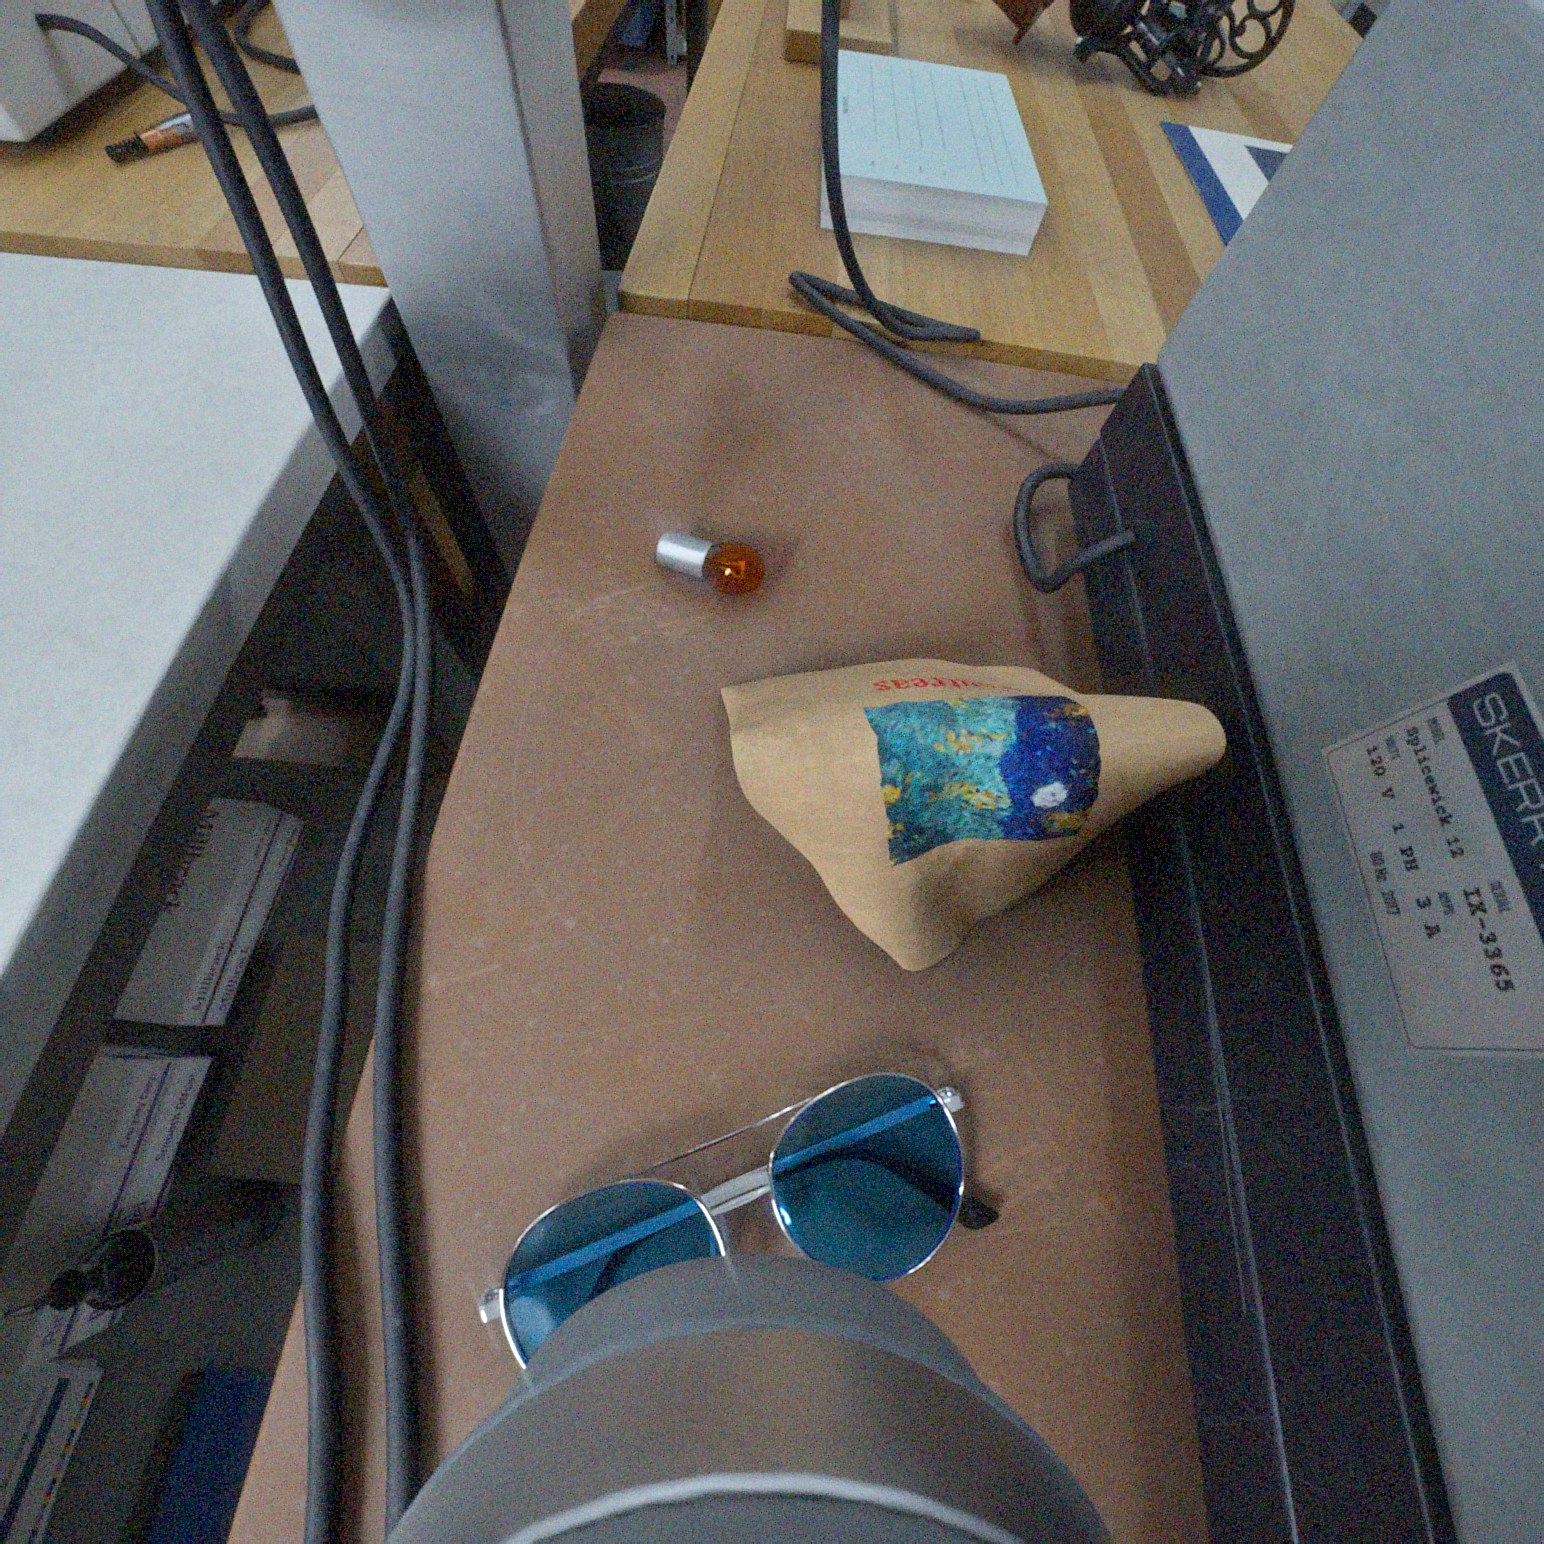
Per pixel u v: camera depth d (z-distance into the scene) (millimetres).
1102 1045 210
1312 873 149
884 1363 56
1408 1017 122
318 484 312
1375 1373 118
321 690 1058
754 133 464
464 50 231
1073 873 235
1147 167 502
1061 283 409
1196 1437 167
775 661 263
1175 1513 160
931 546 297
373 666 1019
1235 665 184
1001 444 333
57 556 256
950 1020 210
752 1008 207
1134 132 531
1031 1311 177
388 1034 188
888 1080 201
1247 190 498
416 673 248
